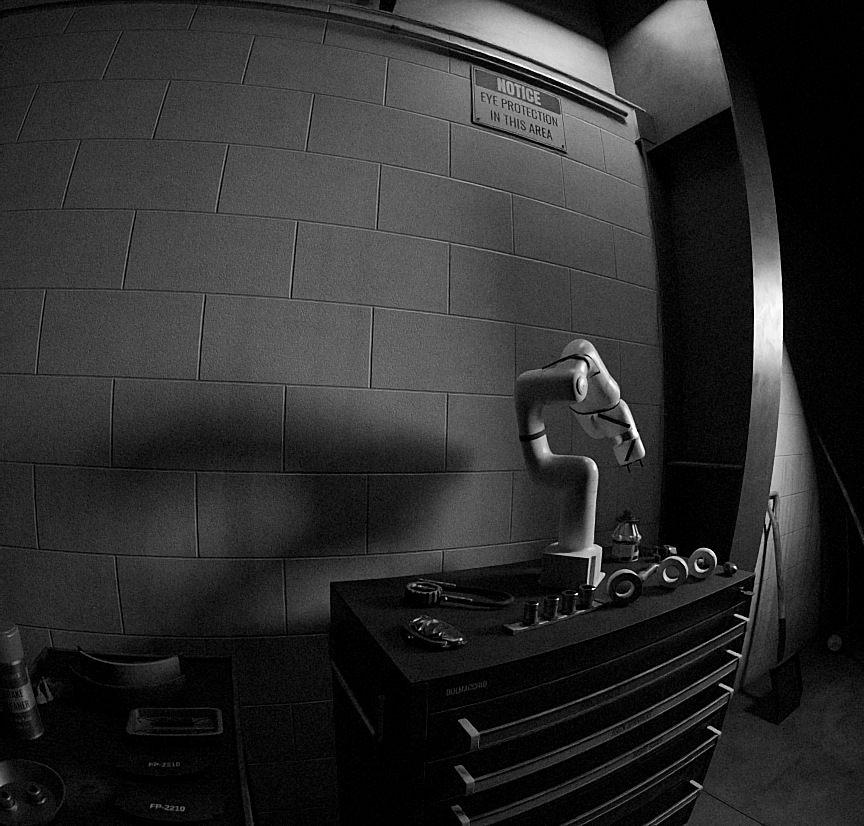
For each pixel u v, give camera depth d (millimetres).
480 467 1267
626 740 753
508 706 639
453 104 1274
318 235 1125
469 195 1280
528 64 1391
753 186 1147
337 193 1144
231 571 1031
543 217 1371
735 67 1129
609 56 1738
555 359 1365
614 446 1132
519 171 1347
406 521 1190
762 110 2350
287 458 1089
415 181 1222
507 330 1308
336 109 1144
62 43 841
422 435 1210
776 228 1202
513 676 642
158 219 982
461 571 1110
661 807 831
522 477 1314
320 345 1124
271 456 1076
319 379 1121
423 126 1236
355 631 814
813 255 2161
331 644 908
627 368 1473
